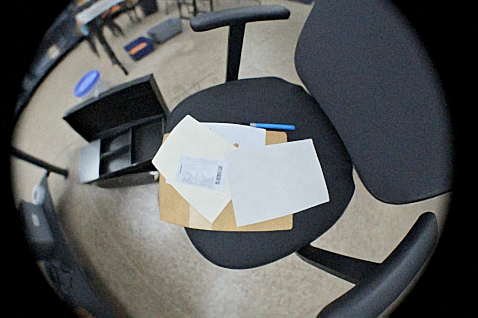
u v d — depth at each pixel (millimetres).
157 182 807
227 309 563
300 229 267
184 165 308
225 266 258
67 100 1158
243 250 257
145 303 547
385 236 644
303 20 1644
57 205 723
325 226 270
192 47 1280
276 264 657
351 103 257
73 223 689
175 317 528
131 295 557
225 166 292
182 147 323
